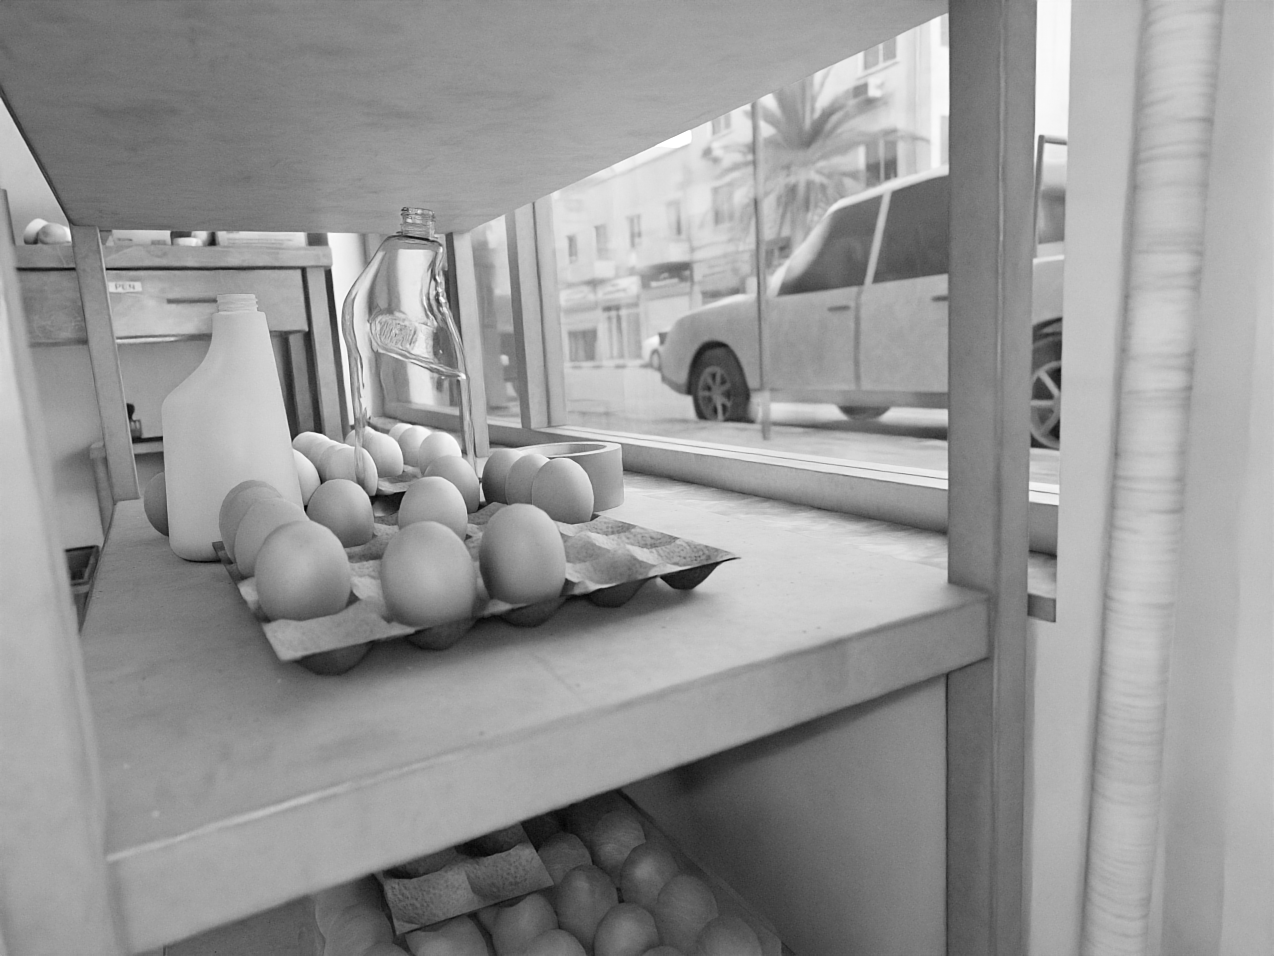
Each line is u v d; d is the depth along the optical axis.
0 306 0.213
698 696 0.342
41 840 0.230
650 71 0.492
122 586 0.550
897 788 0.552
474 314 1.101
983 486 0.424
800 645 0.373
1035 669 0.450
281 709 0.337
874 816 0.575
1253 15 0.327
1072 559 0.423
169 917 0.252
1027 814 0.466
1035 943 0.473
